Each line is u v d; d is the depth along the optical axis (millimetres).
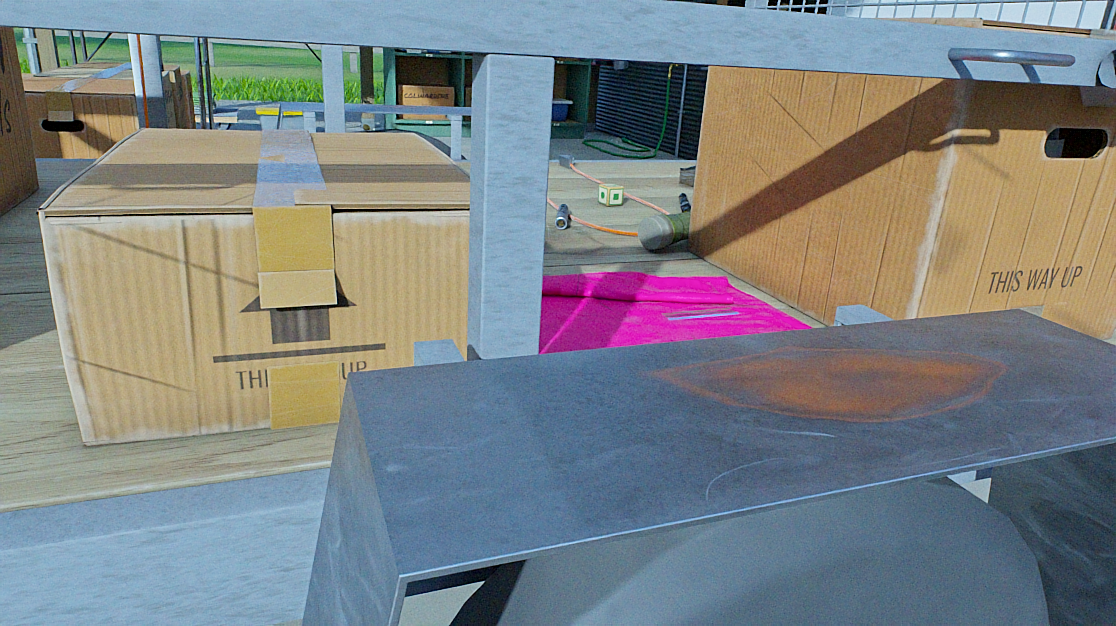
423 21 387
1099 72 569
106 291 462
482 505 294
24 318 691
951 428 380
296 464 490
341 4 371
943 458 351
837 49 482
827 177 780
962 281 699
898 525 419
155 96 1467
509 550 269
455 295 542
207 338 492
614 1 419
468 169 1596
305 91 8487
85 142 1727
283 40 368
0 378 577
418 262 523
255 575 457
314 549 466
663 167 1787
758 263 904
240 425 520
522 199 440
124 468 473
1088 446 376
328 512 403
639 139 5751
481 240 444
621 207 1321
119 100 1724
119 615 435
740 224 932
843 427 374
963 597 456
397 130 1753
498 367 417
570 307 803
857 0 2900
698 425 367
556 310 792
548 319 765
